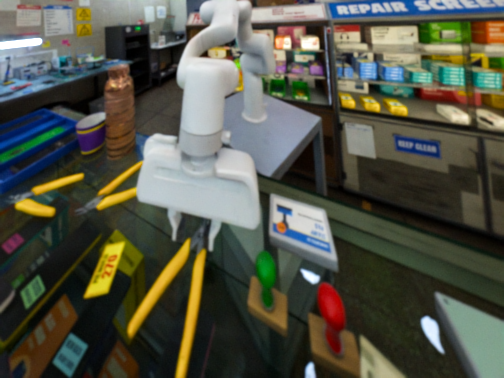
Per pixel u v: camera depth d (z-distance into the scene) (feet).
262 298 0.650
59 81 5.348
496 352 0.511
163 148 0.914
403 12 3.347
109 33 8.978
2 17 5.965
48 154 1.475
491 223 2.794
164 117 7.096
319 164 2.401
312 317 0.614
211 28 1.437
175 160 0.854
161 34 12.725
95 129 1.495
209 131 0.816
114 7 9.805
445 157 3.014
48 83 5.129
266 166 1.715
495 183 2.777
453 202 2.974
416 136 3.171
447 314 0.579
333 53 3.770
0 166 1.349
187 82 0.895
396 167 3.290
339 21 3.726
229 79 1.020
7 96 4.385
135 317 0.640
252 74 2.524
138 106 8.147
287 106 2.802
